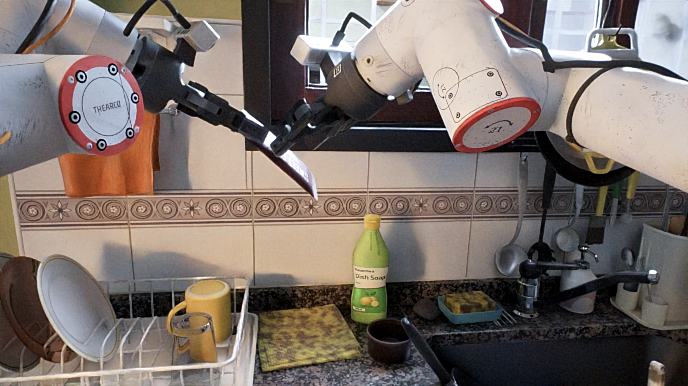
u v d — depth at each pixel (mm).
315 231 969
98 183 822
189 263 943
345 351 820
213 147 895
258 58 857
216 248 944
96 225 895
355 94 492
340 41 548
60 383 694
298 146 908
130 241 915
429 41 408
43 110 310
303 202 950
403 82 474
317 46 513
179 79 486
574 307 1002
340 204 963
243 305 770
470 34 386
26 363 701
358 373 771
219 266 954
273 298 968
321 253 983
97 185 822
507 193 1018
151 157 815
